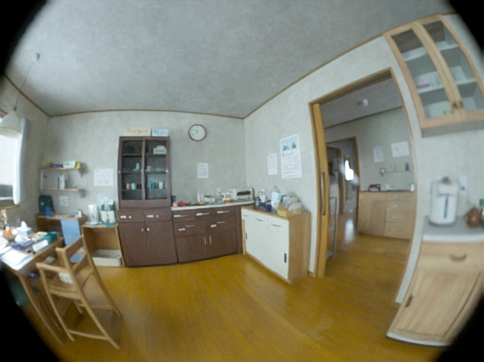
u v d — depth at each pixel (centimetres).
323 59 131.6
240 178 297.2
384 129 234.2
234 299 129.5
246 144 300.3
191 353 58.6
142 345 52.2
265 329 87.3
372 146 262.3
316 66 145.5
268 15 83.5
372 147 262.4
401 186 207.5
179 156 246.6
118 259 157.4
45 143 115.5
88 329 37.2
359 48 97.4
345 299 103.6
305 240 162.0
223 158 283.5
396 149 215.1
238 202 250.7
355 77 110.3
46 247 42.1
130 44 86.6
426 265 36.6
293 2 68.1
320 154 162.4
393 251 155.8
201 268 192.8
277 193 176.4
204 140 268.4
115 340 44.2
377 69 88.7
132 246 166.2
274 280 161.5
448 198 37.1
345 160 445.0
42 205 98.4
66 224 118.4
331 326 76.4
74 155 154.7
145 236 177.2
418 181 71.2
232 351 65.0
